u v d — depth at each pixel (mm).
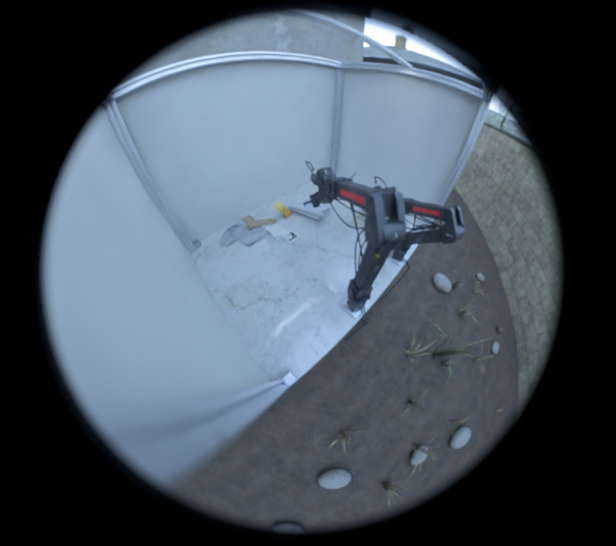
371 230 340
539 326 716
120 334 94
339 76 606
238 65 360
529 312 930
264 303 679
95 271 93
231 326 625
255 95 519
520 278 1180
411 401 964
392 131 707
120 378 66
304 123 795
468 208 2543
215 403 109
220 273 763
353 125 854
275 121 687
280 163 912
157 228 419
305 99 670
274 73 468
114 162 213
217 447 66
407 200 566
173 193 604
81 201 87
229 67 349
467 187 2520
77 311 55
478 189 2152
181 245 697
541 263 813
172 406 66
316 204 669
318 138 942
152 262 263
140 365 97
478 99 245
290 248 833
